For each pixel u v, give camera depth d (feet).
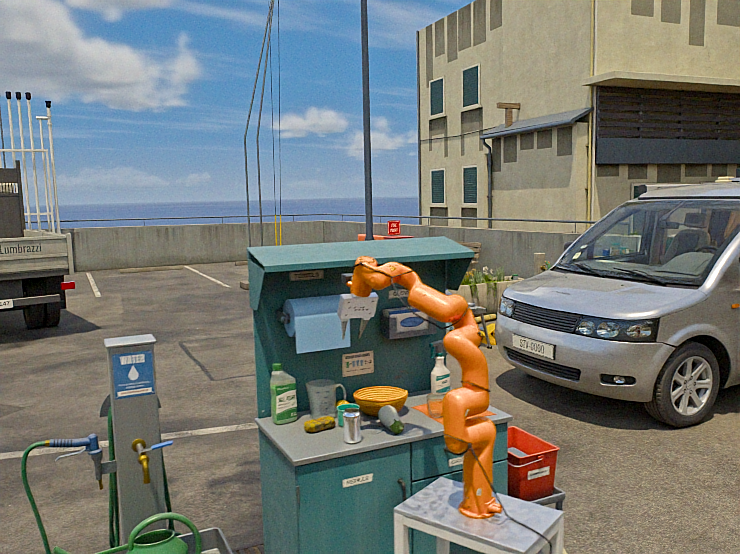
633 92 48.137
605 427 16.699
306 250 8.699
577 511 12.341
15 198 37.398
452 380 21.268
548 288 18.816
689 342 16.394
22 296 28.907
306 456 7.550
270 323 8.805
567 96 49.506
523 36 53.945
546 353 17.371
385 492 8.056
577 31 47.980
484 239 44.540
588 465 14.406
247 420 17.880
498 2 58.229
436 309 6.886
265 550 9.102
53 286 31.073
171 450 15.847
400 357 9.747
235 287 45.059
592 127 47.455
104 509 12.865
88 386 21.548
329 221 66.112
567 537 11.419
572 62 48.720
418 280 7.169
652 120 49.895
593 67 46.921
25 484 7.717
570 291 18.031
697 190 20.361
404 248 9.143
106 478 14.315
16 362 25.054
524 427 16.844
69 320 33.823
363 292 7.506
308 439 8.081
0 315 35.852
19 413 18.911
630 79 44.684
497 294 32.008
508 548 6.287
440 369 9.648
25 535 11.912
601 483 13.500
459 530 6.618
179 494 13.456
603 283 18.101
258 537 11.671
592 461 14.614
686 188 21.032
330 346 8.613
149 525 8.220
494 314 31.201
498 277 32.981
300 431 8.365
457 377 21.603
